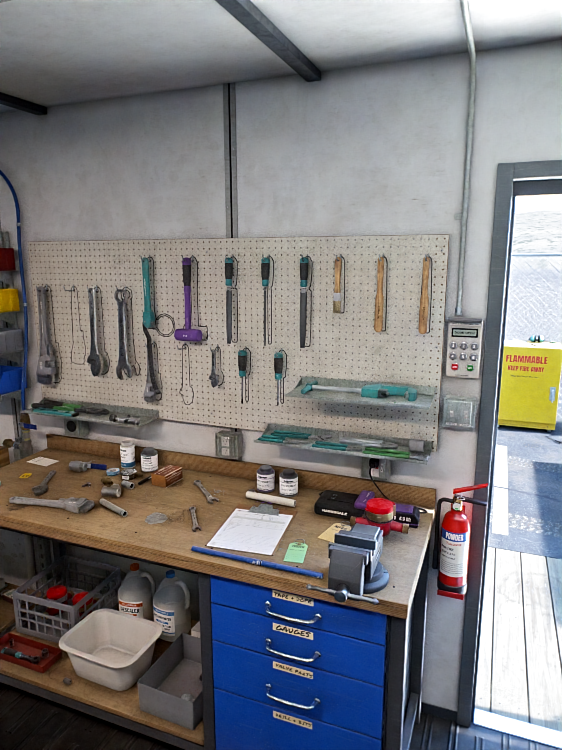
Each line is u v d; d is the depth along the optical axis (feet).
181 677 7.285
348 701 5.433
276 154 6.704
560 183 5.769
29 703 7.590
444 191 6.092
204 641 6.032
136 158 7.416
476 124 5.852
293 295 6.880
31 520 6.481
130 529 6.257
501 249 5.958
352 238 6.476
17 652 7.636
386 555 5.692
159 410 7.965
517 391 19.061
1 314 8.431
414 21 4.995
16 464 8.238
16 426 9.188
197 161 7.100
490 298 6.092
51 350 8.312
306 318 6.875
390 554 5.711
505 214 5.879
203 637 6.026
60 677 7.302
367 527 5.414
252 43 5.496
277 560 5.607
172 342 7.663
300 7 4.705
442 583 6.583
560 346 18.725
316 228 6.698
